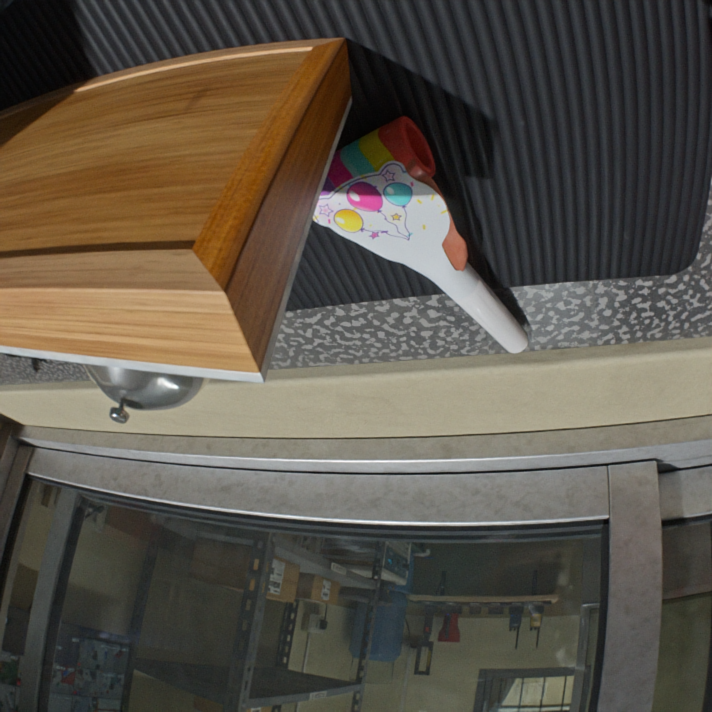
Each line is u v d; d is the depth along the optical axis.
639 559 0.234
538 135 0.133
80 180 0.084
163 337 0.071
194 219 0.071
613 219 0.154
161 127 0.093
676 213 0.143
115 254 0.067
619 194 0.144
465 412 0.283
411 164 0.128
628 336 0.214
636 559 0.235
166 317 0.067
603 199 0.148
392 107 0.134
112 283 0.063
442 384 0.260
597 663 0.209
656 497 0.251
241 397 0.308
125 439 0.409
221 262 0.063
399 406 0.287
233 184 0.074
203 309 0.064
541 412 0.272
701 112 0.107
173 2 0.105
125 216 0.074
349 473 0.345
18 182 0.091
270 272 0.077
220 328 0.067
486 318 0.191
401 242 0.156
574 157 0.137
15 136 0.112
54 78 0.126
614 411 0.261
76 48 0.116
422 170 0.130
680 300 0.185
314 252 0.194
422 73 0.123
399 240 0.156
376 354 0.258
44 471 0.454
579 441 0.276
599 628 0.225
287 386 0.286
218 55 0.117
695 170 0.126
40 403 0.403
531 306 0.208
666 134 0.119
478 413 0.282
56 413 0.417
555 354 0.235
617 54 0.102
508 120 0.131
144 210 0.074
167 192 0.076
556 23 0.099
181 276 0.063
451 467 0.310
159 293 0.062
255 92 0.097
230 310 0.063
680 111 0.110
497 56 0.113
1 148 0.109
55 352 0.083
